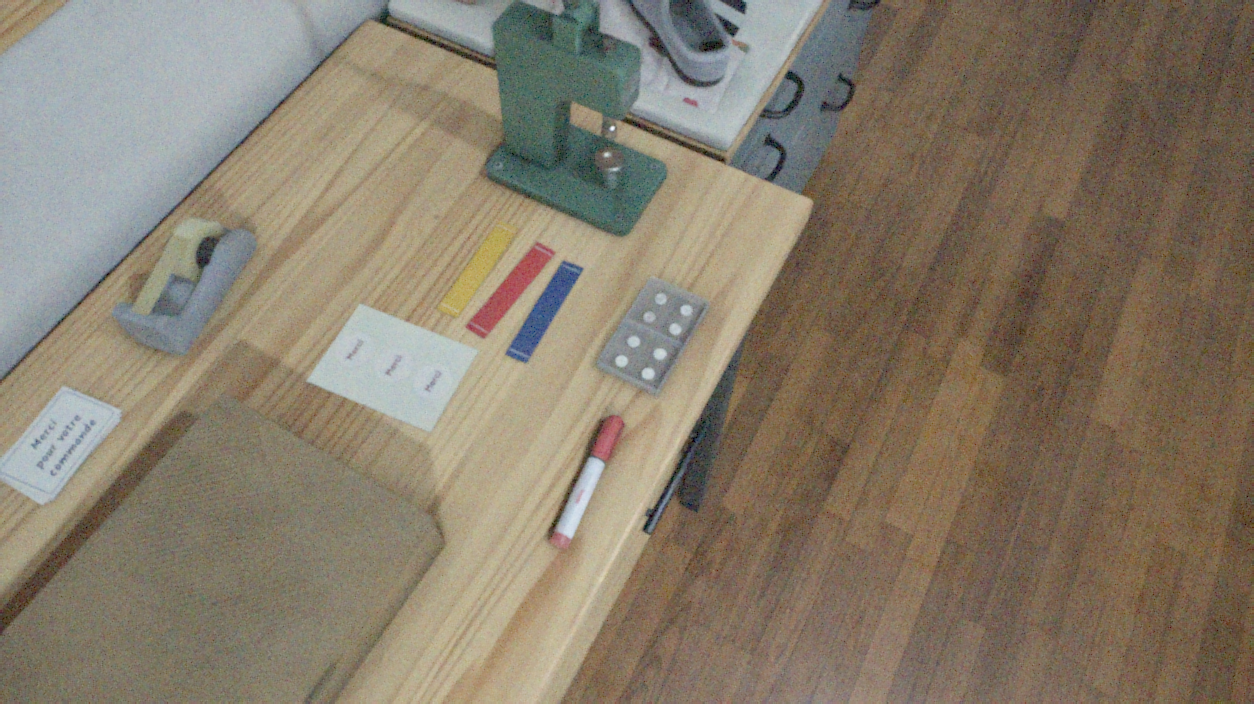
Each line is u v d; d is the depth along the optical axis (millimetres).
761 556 1734
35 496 831
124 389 888
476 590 794
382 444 862
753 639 1656
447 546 813
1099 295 2044
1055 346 1976
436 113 1076
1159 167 2236
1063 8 2523
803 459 1835
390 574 725
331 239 982
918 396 1910
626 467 853
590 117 1076
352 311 936
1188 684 1627
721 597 1694
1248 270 2083
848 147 2257
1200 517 1784
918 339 1980
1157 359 1962
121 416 874
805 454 1841
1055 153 2255
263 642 697
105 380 893
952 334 1988
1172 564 1736
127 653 692
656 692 1608
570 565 806
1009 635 1666
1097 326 2003
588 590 795
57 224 897
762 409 1891
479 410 881
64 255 921
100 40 854
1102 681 1627
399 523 746
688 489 1700
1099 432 1874
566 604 789
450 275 960
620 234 983
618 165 971
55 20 805
